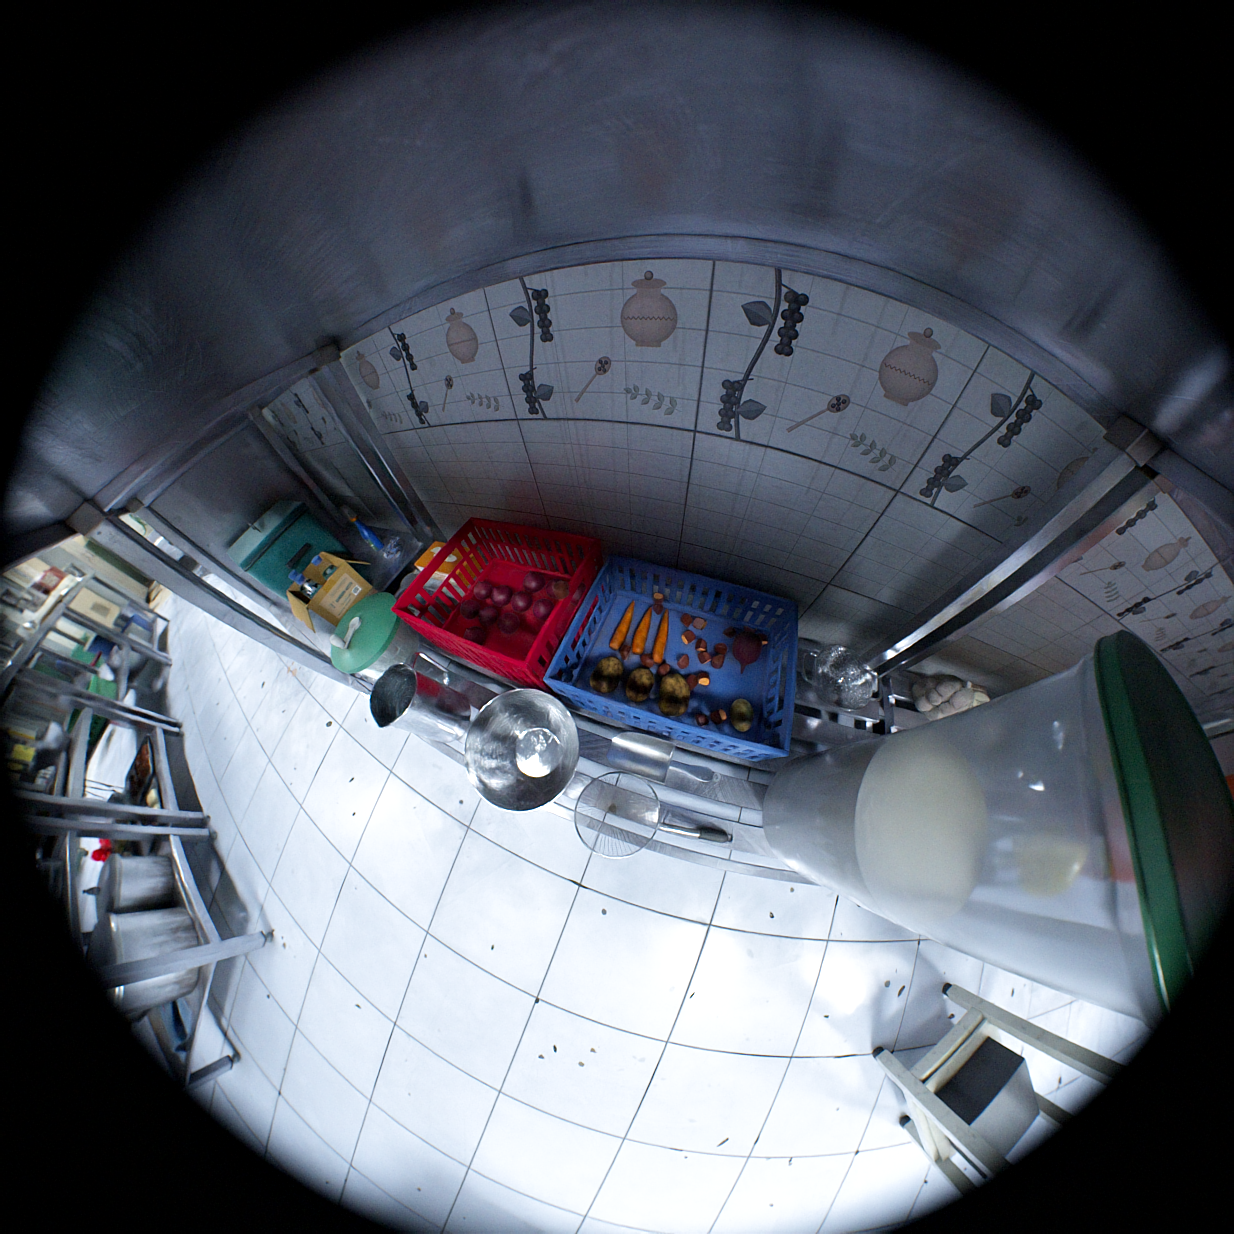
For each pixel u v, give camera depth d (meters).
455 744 0.675
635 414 0.418
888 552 0.454
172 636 0.821
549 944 0.426
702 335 0.283
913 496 0.347
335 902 0.385
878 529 0.427
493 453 0.565
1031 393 0.140
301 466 0.726
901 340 0.192
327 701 0.707
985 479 0.258
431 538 0.847
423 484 0.722
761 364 0.293
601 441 0.482
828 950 0.390
